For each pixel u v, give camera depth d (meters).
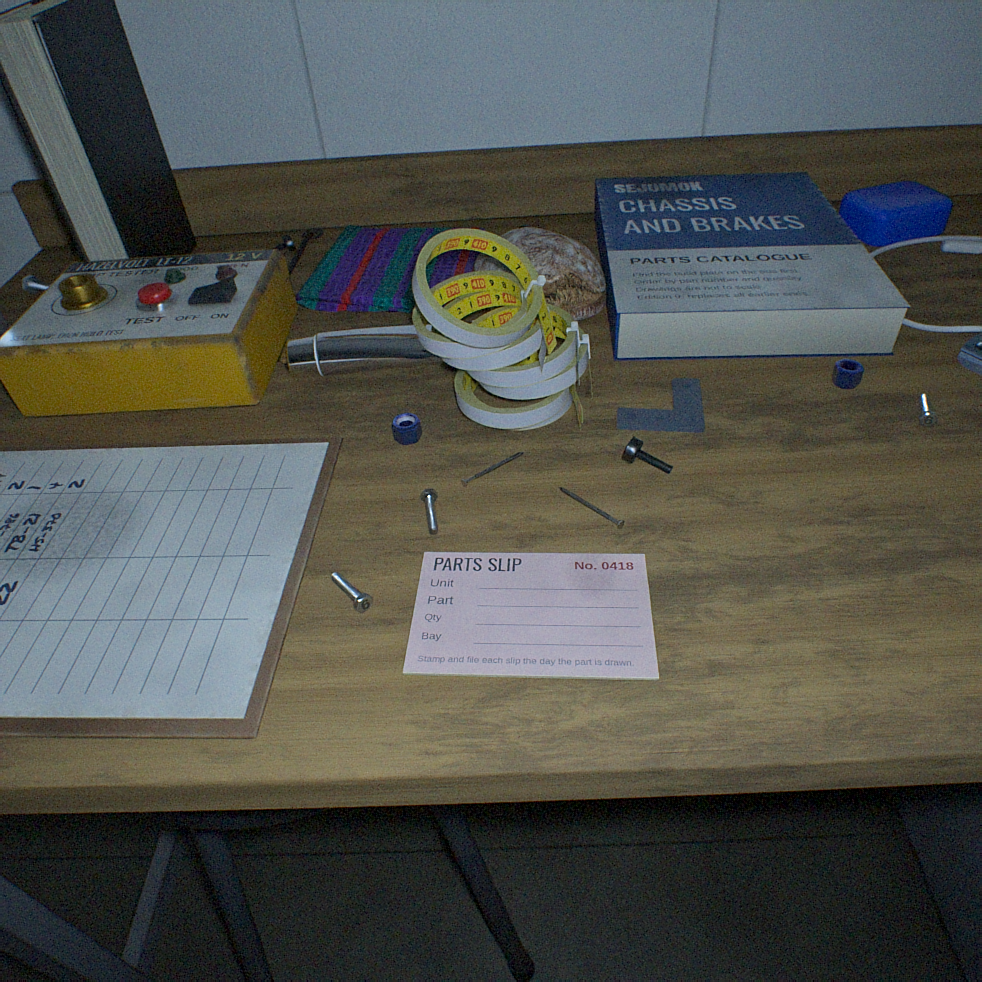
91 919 0.977
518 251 0.462
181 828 0.939
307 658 0.375
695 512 0.438
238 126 0.743
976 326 0.535
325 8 0.673
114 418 0.544
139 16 0.674
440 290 0.500
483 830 1.042
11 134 0.744
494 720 0.343
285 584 0.409
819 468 0.461
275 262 0.595
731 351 0.555
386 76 0.713
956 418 0.491
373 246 0.721
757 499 0.443
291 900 0.985
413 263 0.687
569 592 0.395
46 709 0.354
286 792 0.334
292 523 0.442
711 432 0.493
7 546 0.441
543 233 0.605
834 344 0.547
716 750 0.326
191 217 0.777
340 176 0.750
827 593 0.387
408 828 1.050
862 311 0.527
